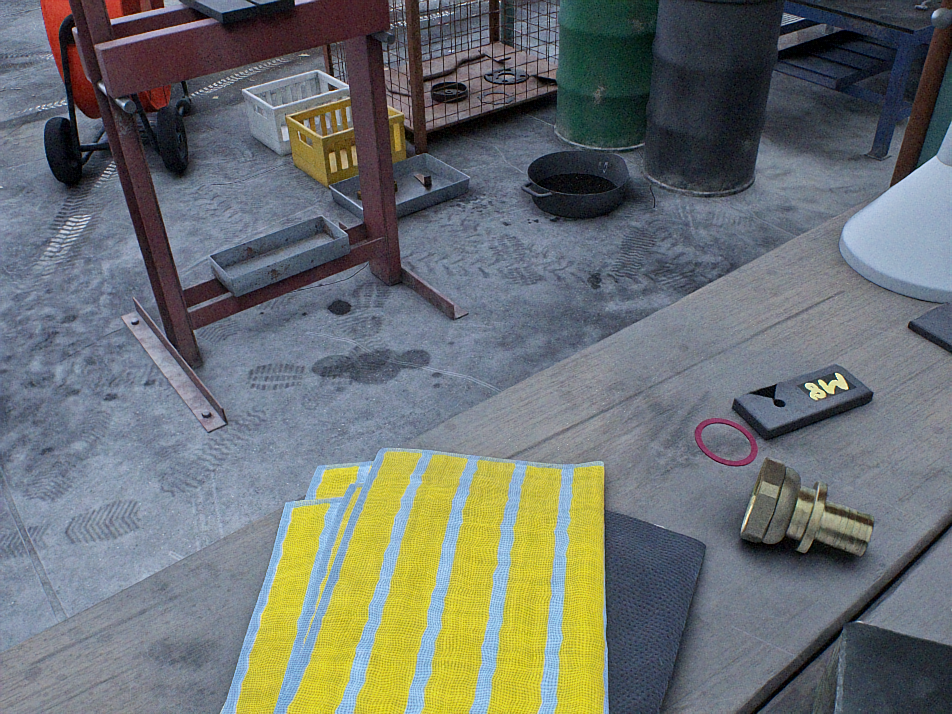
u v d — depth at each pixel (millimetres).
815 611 365
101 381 1880
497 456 446
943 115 2232
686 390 485
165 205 2550
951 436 449
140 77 1478
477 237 2347
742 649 351
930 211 545
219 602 376
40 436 1739
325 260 1965
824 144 2801
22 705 336
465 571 363
